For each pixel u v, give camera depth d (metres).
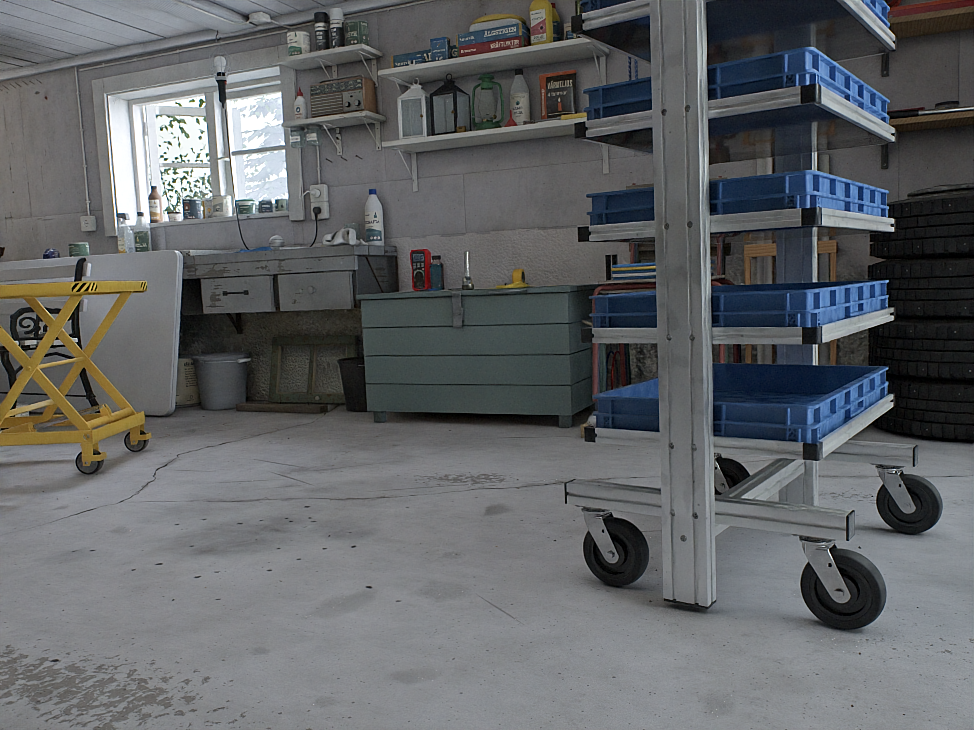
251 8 4.097
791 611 1.457
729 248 3.435
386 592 1.636
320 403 4.341
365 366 3.624
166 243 4.714
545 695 1.204
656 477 2.454
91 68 4.778
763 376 1.990
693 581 1.463
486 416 3.686
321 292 3.890
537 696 1.202
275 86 4.558
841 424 1.552
